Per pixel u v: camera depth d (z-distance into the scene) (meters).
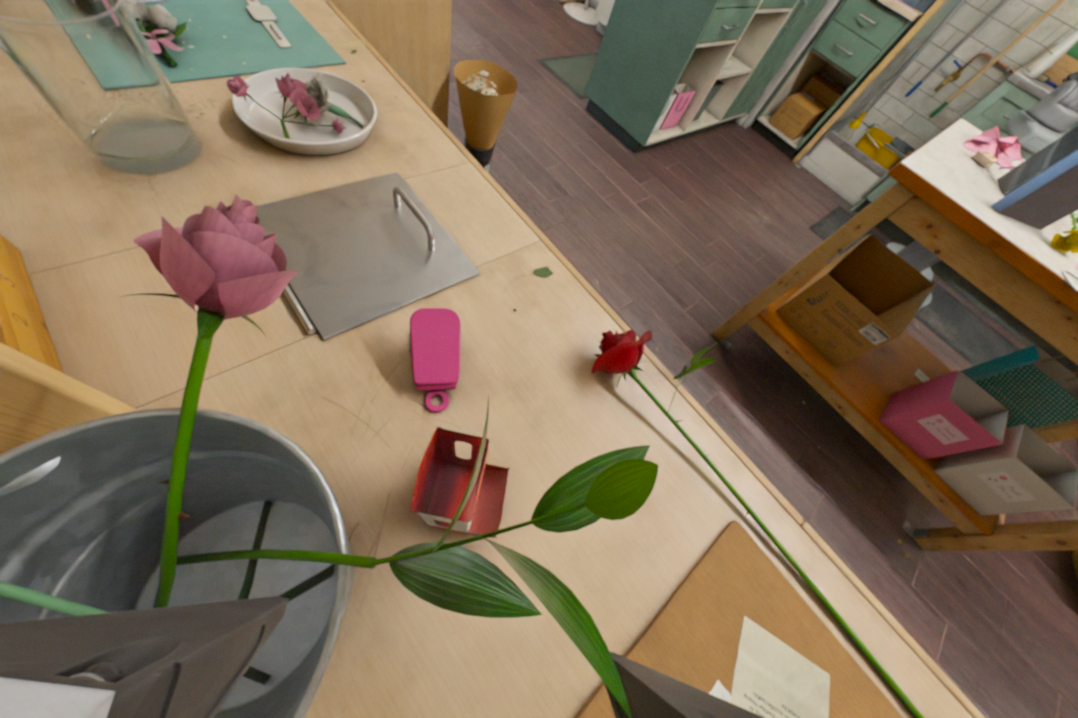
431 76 1.388
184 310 0.337
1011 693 1.261
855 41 2.302
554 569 0.306
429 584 0.130
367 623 0.262
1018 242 0.913
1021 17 2.169
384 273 0.402
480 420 0.353
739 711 0.089
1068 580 1.548
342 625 0.258
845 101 2.555
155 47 0.465
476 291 0.425
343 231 0.416
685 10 1.782
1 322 0.259
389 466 0.314
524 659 0.273
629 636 0.296
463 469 0.327
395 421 0.333
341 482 0.300
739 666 0.299
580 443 0.365
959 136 1.220
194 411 0.163
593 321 0.444
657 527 0.343
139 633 0.066
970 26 2.313
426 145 0.528
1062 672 1.342
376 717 0.241
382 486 0.306
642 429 0.389
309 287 0.373
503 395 0.371
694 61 2.220
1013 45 2.183
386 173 0.482
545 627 0.286
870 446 1.646
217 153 0.432
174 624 0.073
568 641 0.285
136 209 0.374
